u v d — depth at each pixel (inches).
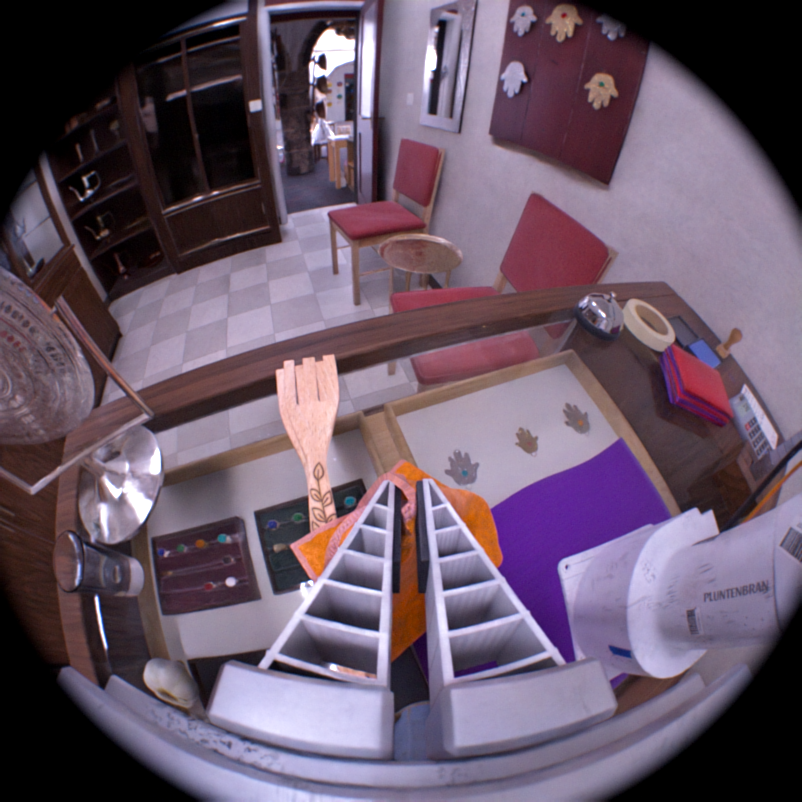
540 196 31.56
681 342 16.26
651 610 4.98
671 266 20.90
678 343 16.12
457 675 6.65
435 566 2.31
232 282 75.64
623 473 10.55
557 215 29.36
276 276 77.03
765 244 10.07
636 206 21.58
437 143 48.75
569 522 9.44
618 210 23.92
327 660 2.05
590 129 20.41
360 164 86.37
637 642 4.67
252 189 69.83
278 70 84.12
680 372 12.53
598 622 6.11
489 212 44.89
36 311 3.30
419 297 43.19
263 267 79.91
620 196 22.76
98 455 8.88
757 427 11.83
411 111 50.81
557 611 7.72
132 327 65.15
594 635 6.11
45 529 22.91
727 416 11.54
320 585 2.06
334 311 68.87
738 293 14.74
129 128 33.93
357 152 90.28
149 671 4.40
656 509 9.62
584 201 27.55
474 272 56.08
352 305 70.36
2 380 3.21
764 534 2.72
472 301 15.85
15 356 3.33
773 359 12.77
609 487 10.20
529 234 34.69
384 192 83.41
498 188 40.24
